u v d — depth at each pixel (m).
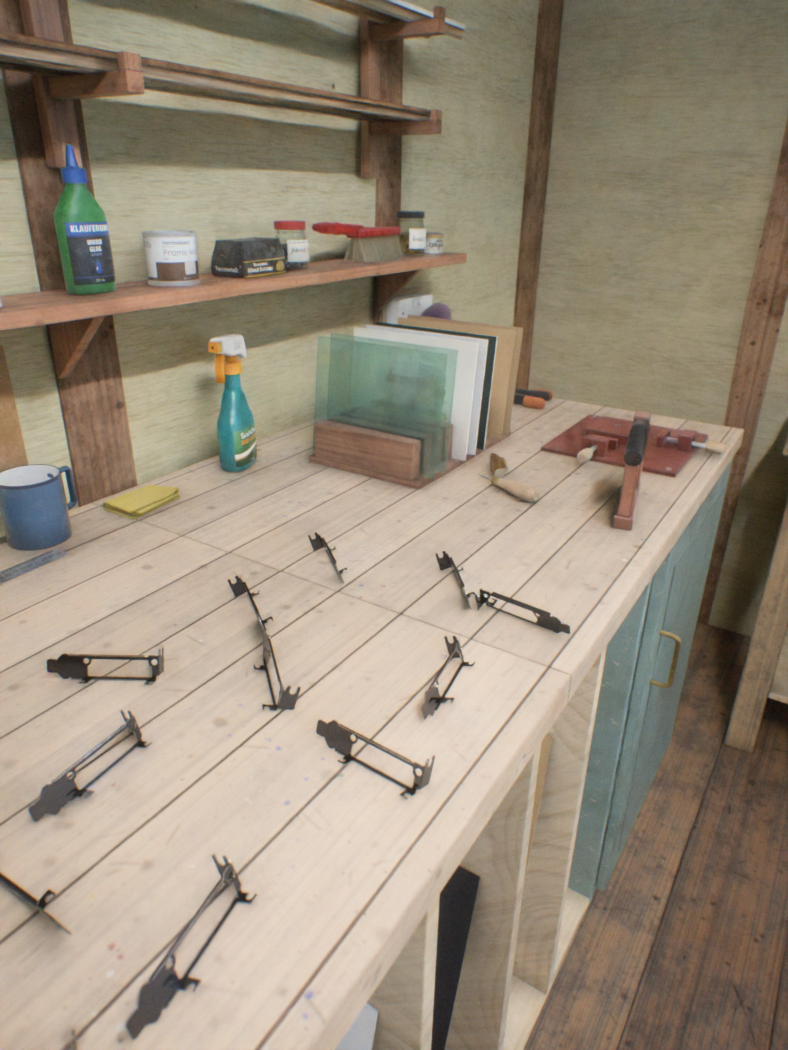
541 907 1.152
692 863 1.583
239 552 0.953
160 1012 0.419
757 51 1.853
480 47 1.759
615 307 2.267
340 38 1.350
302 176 1.352
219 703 0.674
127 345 1.120
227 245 1.126
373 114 1.266
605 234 2.209
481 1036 0.987
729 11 1.856
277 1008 0.424
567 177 2.212
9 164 0.911
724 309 2.101
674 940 1.419
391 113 1.285
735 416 2.178
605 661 1.184
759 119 1.900
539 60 2.013
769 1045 1.251
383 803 0.567
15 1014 0.419
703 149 1.992
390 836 0.538
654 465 1.256
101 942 0.460
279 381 1.435
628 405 2.352
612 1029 1.267
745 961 1.382
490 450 1.341
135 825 0.544
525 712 0.668
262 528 1.021
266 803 0.565
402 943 0.492
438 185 1.749
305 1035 0.411
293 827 0.544
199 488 1.154
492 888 0.868
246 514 1.064
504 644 0.768
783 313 2.023
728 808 1.726
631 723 1.228
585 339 2.354
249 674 0.715
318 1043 0.414
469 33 1.705
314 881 0.502
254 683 0.702
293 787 0.581
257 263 1.142
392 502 1.112
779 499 2.199
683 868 1.571
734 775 1.825
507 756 0.616
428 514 1.073
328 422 1.235
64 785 0.560
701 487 1.186
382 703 0.677
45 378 1.019
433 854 0.524
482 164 1.902
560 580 0.896
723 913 1.474
